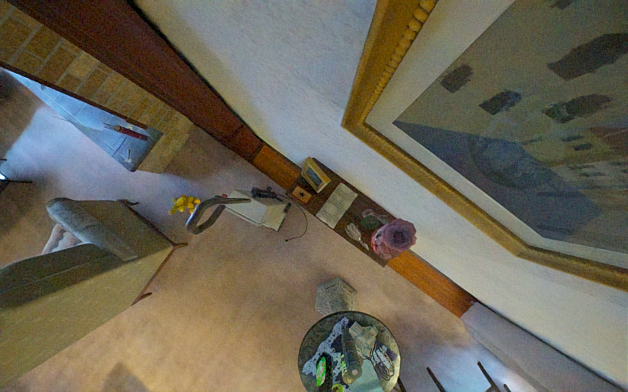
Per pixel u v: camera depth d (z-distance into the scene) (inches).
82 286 32.80
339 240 64.01
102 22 17.32
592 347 20.68
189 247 64.27
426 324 62.56
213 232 64.43
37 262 30.65
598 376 33.62
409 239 14.70
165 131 56.18
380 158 14.61
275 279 63.61
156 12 17.84
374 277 63.39
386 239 16.26
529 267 13.60
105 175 65.58
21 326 26.56
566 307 15.47
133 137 54.02
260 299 63.36
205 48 18.13
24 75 29.72
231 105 40.25
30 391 62.45
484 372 58.44
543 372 38.50
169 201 65.00
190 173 65.36
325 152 24.03
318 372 33.91
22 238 64.84
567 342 27.28
